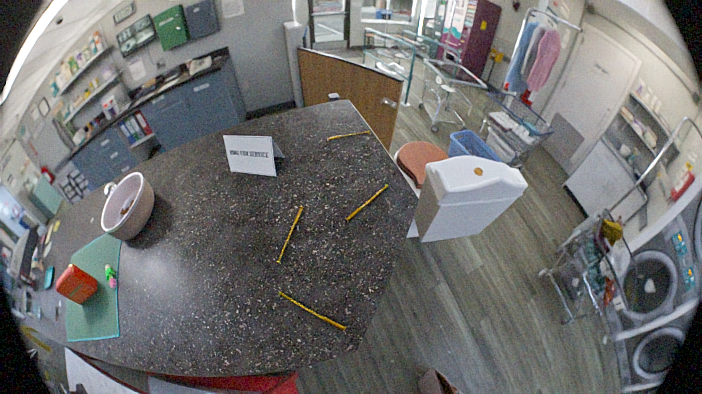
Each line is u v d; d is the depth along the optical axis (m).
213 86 1.409
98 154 1.050
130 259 0.308
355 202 0.451
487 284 1.141
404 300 1.115
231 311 0.291
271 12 1.440
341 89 1.296
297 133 0.603
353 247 0.386
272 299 0.316
